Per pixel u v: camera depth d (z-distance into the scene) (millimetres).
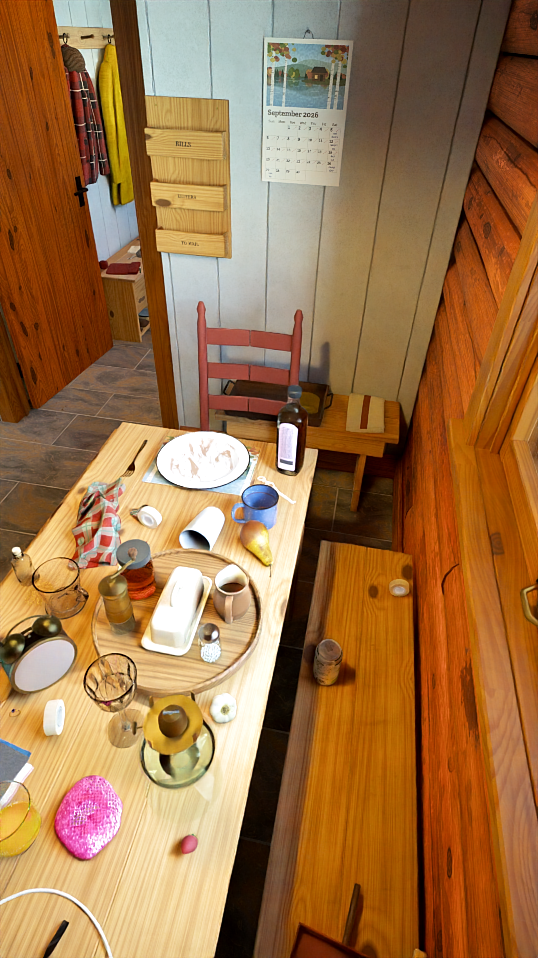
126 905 734
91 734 911
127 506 1351
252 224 2016
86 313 3266
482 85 1626
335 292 2118
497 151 1421
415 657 1564
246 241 2060
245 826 1460
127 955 694
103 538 1207
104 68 3253
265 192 1936
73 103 2952
